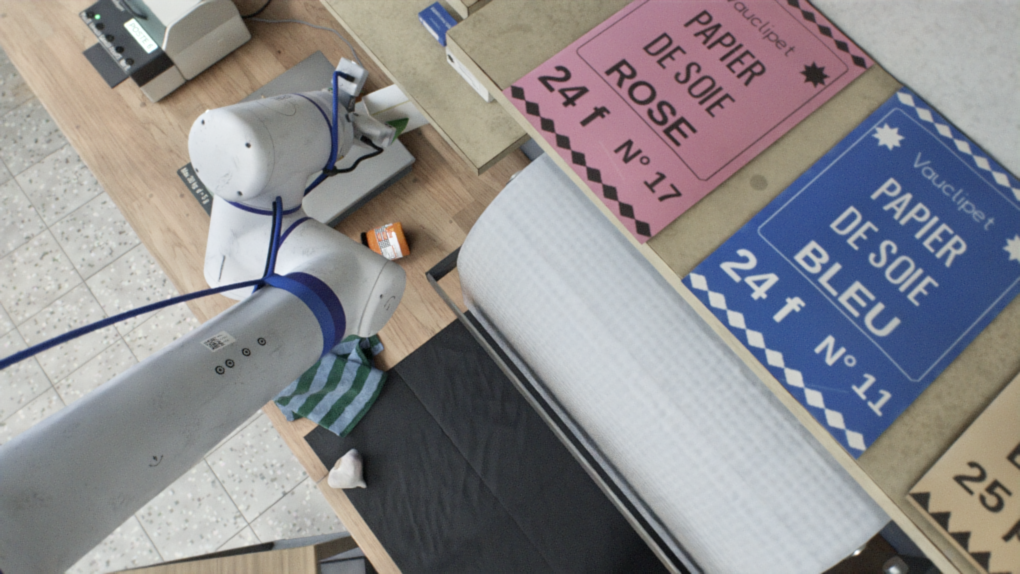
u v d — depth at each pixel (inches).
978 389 18.30
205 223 50.21
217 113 26.70
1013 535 16.63
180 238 49.84
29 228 88.11
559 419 46.01
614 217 20.18
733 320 18.71
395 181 50.64
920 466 17.69
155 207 50.57
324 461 45.07
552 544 43.63
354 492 44.51
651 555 43.45
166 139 52.29
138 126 52.62
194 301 48.40
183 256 49.42
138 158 51.79
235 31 53.08
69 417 18.80
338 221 49.52
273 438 80.27
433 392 46.50
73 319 84.47
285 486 78.63
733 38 21.21
